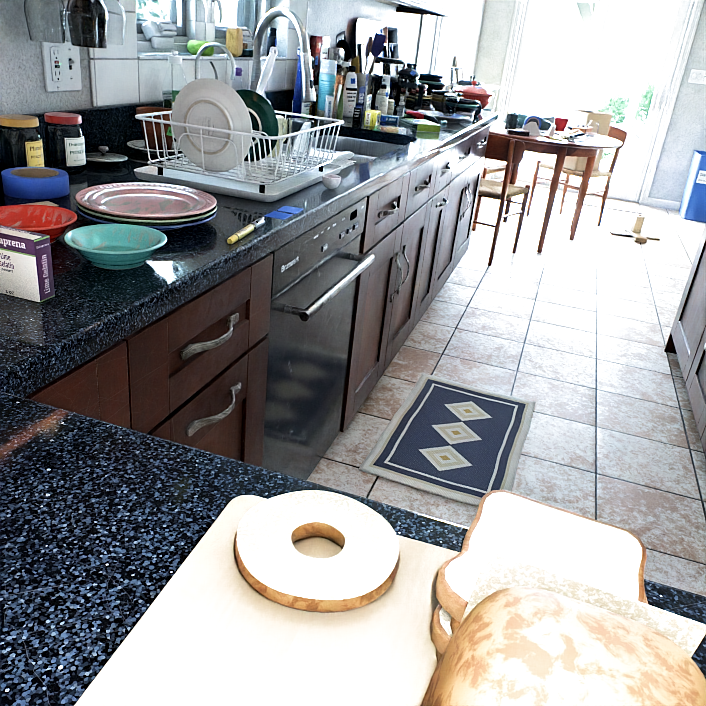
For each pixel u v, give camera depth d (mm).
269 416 1458
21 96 1409
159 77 1834
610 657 247
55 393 755
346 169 1756
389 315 2375
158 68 1821
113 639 379
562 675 237
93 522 463
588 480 2192
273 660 362
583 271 4344
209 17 2137
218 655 362
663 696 236
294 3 2516
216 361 1131
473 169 3581
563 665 241
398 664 368
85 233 952
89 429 564
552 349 3144
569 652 246
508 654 247
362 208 1763
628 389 2834
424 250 2741
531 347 3137
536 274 4183
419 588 421
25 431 552
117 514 473
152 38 1881
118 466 522
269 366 1390
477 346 3085
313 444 1840
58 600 399
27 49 1396
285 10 2047
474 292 3765
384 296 2270
